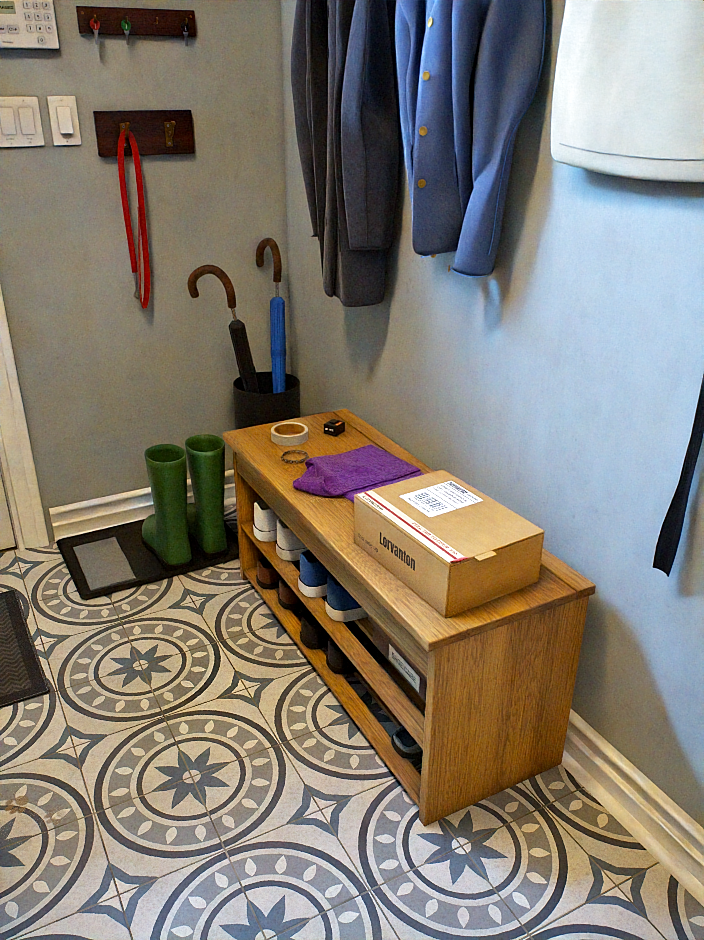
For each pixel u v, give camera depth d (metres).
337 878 1.469
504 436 1.712
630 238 1.304
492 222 1.513
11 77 1.982
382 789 1.652
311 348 2.494
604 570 1.522
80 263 2.230
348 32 1.713
